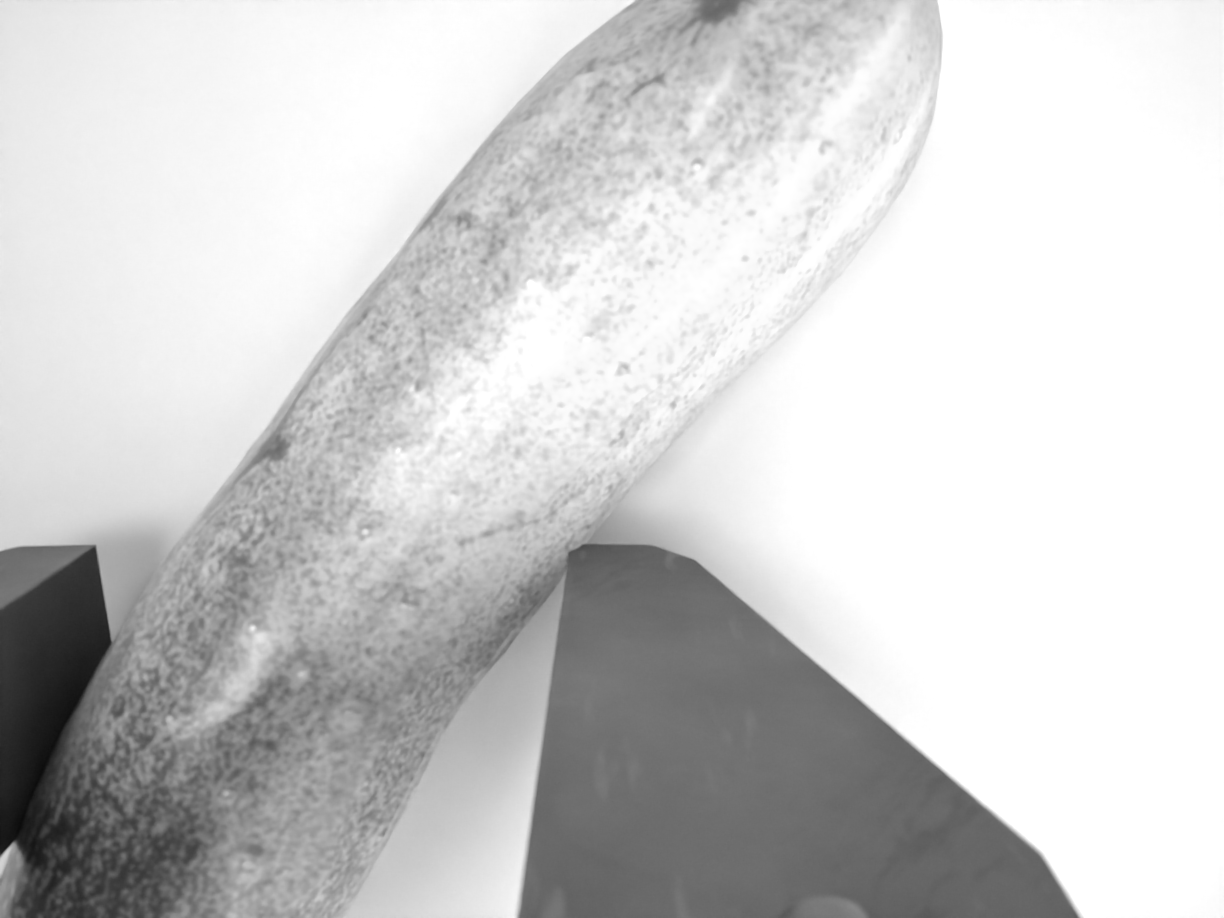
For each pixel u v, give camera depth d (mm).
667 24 108
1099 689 138
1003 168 155
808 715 79
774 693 82
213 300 146
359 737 101
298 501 100
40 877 94
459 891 129
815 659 137
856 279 150
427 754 110
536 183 104
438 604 103
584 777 70
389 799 107
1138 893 132
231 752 95
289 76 155
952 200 154
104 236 148
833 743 75
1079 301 151
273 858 97
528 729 134
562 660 88
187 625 97
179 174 151
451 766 133
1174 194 155
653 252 103
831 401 146
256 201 150
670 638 92
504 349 102
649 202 103
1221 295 152
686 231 104
